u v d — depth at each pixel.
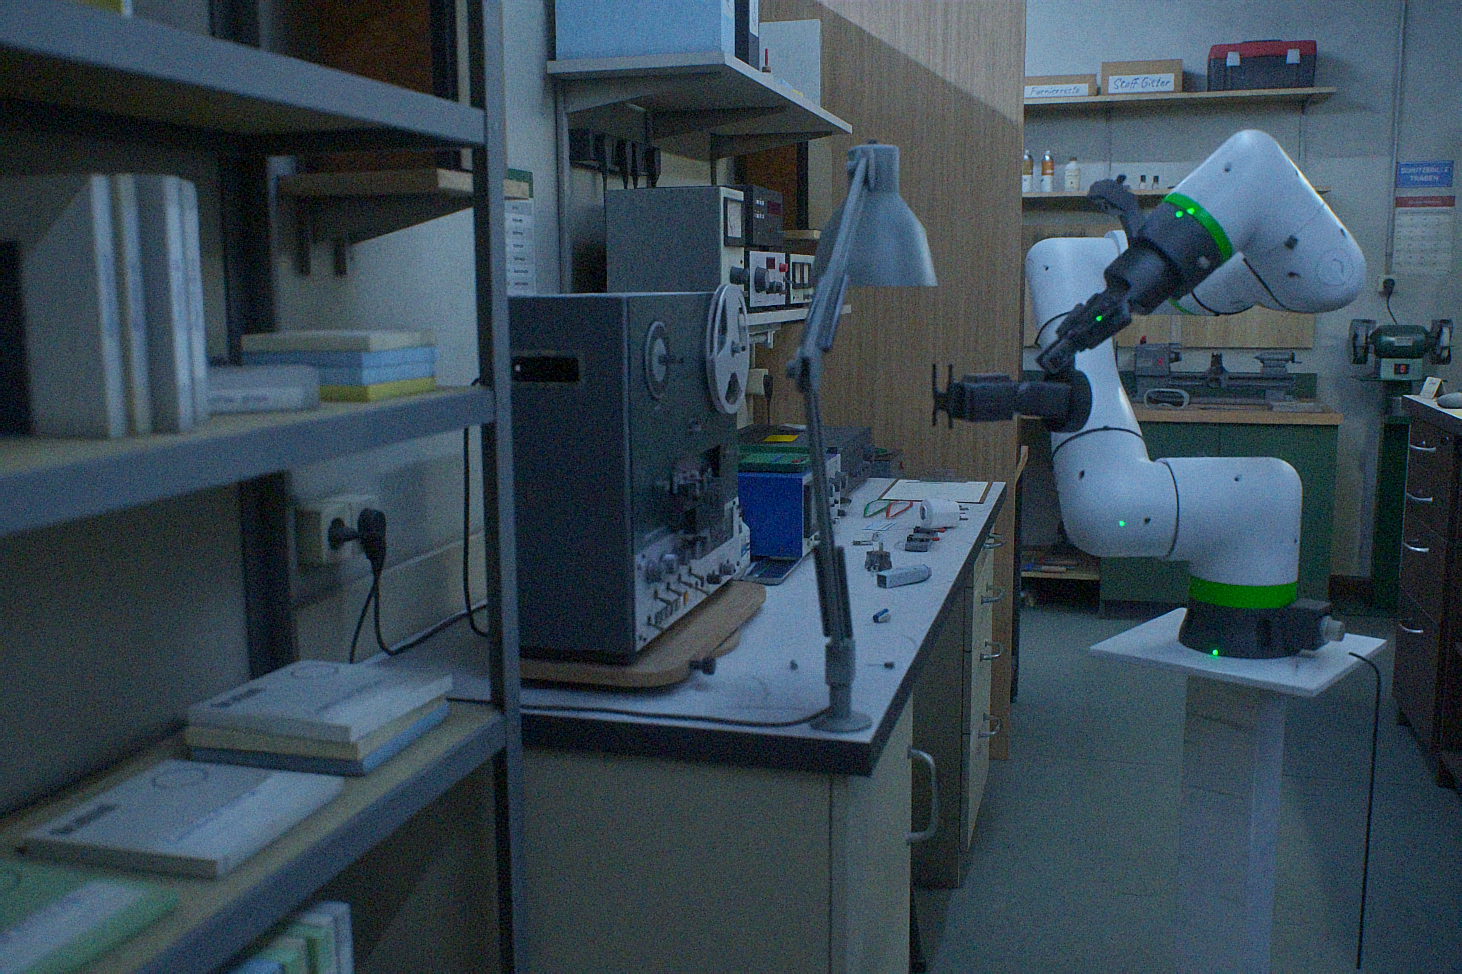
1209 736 1.810
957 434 3.527
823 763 1.425
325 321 1.655
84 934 0.923
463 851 1.575
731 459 1.941
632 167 2.537
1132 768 3.554
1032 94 5.314
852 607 1.992
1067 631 4.946
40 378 0.967
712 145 3.197
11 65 0.980
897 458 3.453
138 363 0.971
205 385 1.053
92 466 0.845
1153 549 1.754
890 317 3.531
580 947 1.551
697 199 2.209
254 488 1.519
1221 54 5.111
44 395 0.969
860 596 2.061
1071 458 1.787
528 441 1.554
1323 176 5.276
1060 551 5.529
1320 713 3.986
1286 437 4.825
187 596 1.421
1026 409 1.535
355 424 1.141
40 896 0.981
